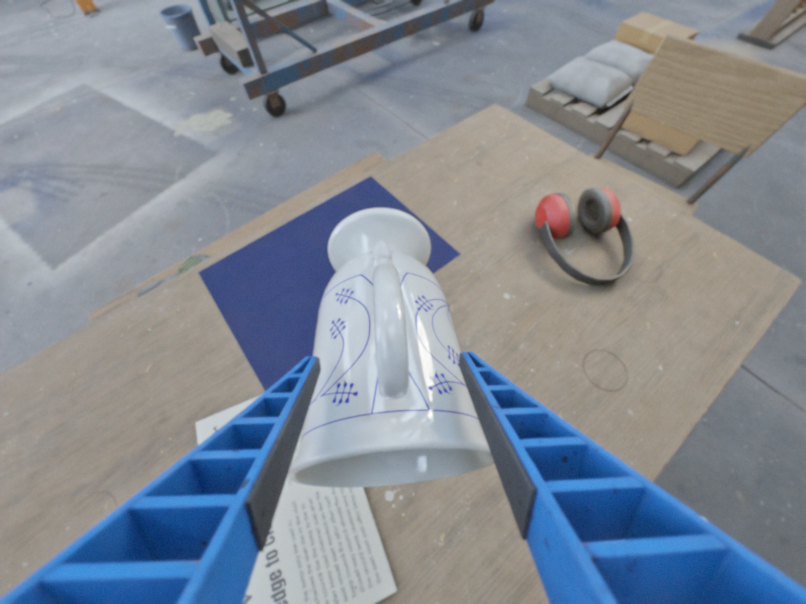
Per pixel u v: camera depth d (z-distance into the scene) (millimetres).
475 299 527
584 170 674
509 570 353
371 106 2131
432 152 722
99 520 389
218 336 510
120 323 529
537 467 67
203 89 2333
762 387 1136
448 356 121
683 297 515
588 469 65
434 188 663
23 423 452
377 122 2036
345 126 2027
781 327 1247
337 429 98
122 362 494
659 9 2761
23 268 1542
